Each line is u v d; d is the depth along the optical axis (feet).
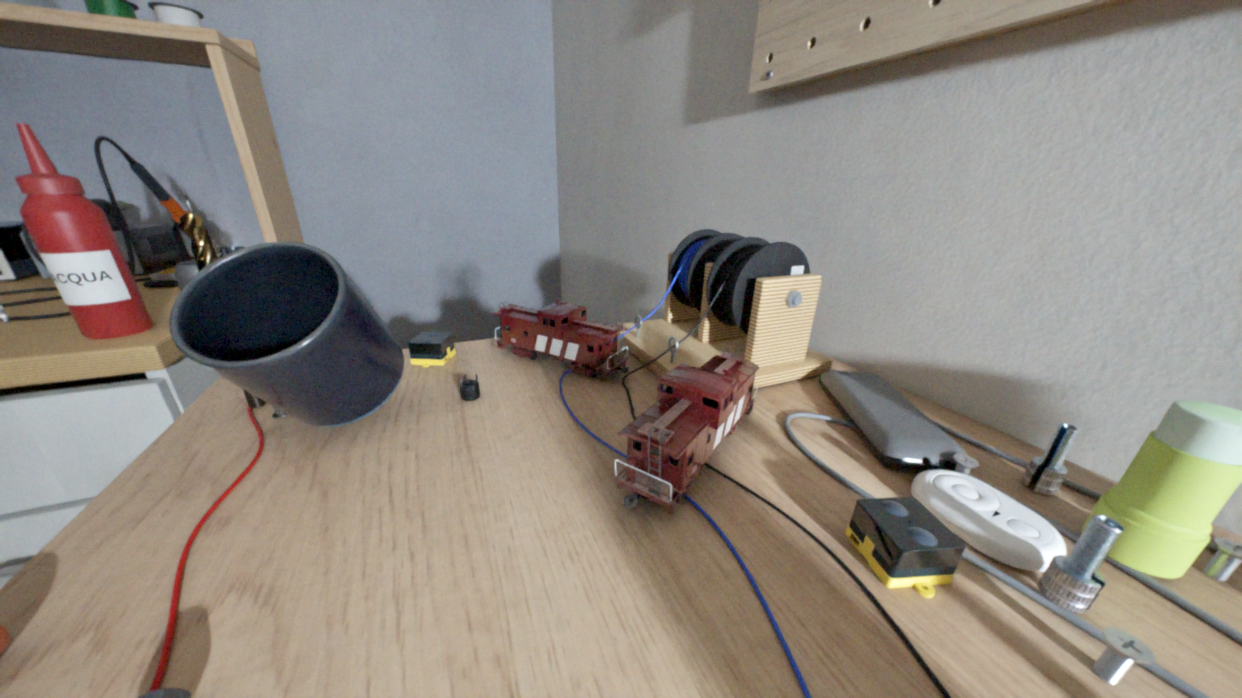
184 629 0.482
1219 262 0.641
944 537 0.546
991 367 0.930
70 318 1.604
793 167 1.353
